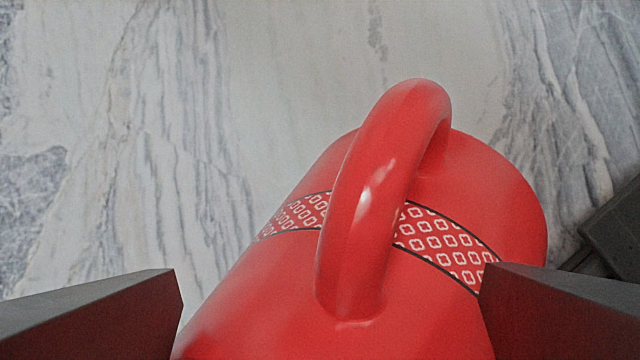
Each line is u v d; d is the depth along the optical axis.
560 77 0.236
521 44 0.236
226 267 0.228
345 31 0.233
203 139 0.229
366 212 0.087
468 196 0.132
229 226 0.229
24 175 0.226
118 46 0.229
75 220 0.226
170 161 0.228
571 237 0.235
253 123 0.230
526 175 0.235
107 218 0.227
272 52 0.231
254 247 0.129
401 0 0.234
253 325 0.099
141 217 0.227
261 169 0.230
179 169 0.228
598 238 0.209
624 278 0.209
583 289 0.070
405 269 0.109
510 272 0.090
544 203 0.235
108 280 0.089
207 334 0.103
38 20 0.227
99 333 0.071
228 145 0.230
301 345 0.093
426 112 0.097
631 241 0.209
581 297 0.065
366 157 0.089
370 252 0.088
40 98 0.227
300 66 0.232
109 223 0.227
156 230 0.228
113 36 0.229
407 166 0.090
